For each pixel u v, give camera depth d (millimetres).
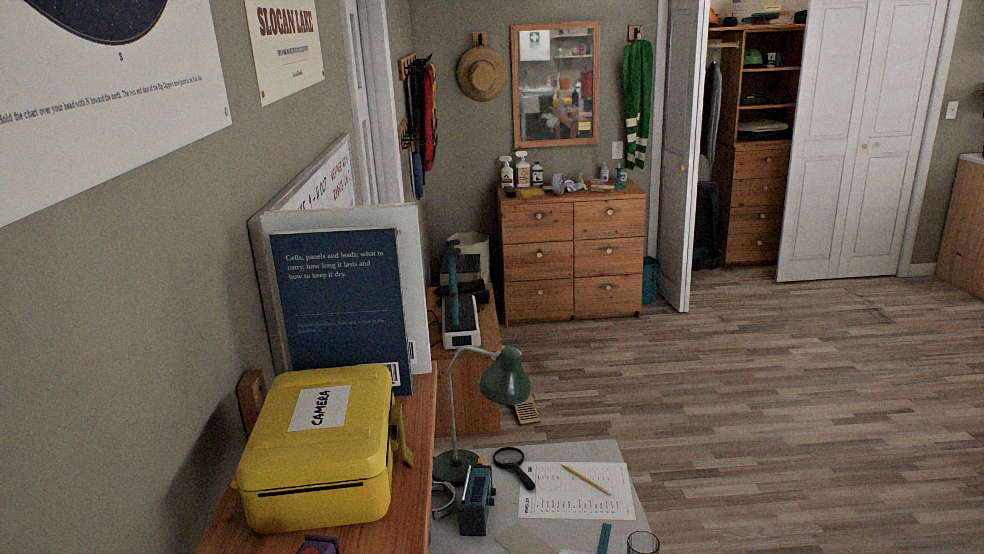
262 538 541
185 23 647
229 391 706
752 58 4614
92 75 476
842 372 3563
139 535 505
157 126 572
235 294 742
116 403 484
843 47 4207
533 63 4087
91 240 465
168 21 609
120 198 507
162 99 585
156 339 551
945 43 4212
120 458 485
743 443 3005
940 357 3672
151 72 568
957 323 4060
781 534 2468
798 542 2427
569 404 3375
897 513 2546
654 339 4026
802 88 4280
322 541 477
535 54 4068
